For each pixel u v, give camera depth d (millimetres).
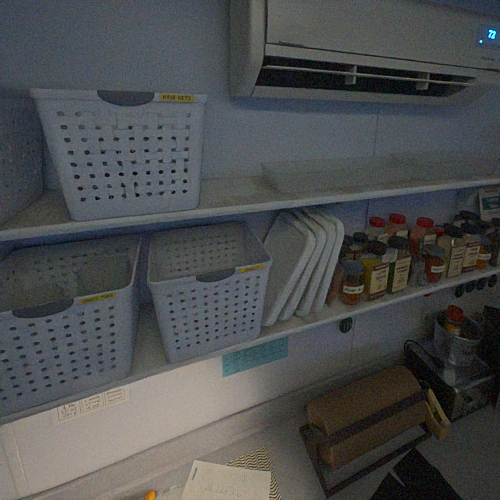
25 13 635
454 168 1167
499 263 1172
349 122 1029
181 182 594
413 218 1278
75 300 550
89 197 536
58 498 915
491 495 1017
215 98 833
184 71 784
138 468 1004
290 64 741
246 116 881
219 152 875
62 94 468
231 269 666
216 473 1038
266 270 713
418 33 790
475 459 1117
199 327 688
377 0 719
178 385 1014
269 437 1152
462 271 1102
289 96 799
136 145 538
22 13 633
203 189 772
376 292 928
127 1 698
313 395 1267
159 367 683
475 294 1624
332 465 994
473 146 1319
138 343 747
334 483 1026
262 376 1156
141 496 978
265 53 646
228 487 1004
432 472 1059
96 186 547
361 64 747
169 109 540
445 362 1310
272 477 1033
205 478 1025
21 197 581
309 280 841
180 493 986
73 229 542
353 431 1020
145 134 538
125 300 596
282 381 1205
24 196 593
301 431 1153
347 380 1334
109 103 500
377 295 934
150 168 561
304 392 1241
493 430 1218
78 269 776
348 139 1044
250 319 743
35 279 743
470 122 1273
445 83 890
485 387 1257
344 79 852
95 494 962
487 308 1507
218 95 834
